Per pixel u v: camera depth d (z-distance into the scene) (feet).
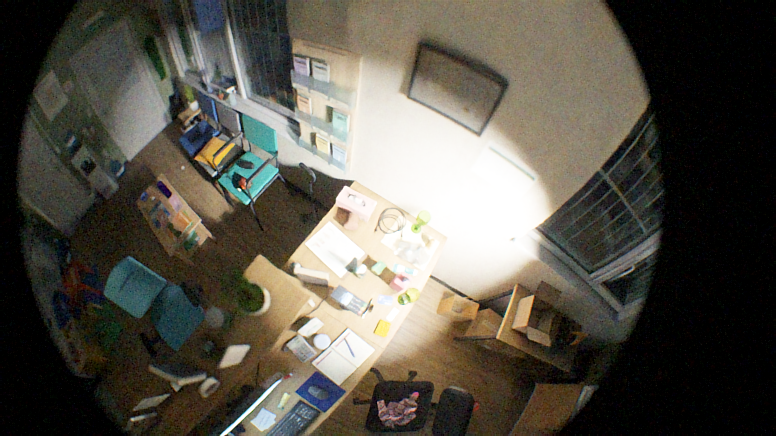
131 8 4.473
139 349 4.335
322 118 4.553
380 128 3.886
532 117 2.017
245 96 6.395
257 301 2.250
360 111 3.882
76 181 5.758
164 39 6.483
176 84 9.152
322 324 3.722
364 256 4.499
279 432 2.372
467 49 2.049
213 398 1.970
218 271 6.425
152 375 3.924
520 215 3.047
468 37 1.930
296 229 7.374
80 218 6.451
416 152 3.754
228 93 6.786
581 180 1.867
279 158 7.241
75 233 6.123
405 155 3.964
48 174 3.907
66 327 2.631
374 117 3.790
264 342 2.610
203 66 6.599
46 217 4.045
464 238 4.409
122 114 7.249
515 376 4.282
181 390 1.912
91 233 6.354
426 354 5.243
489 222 3.650
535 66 1.594
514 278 4.072
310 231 7.357
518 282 4.051
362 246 4.622
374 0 2.231
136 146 8.883
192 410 1.744
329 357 3.367
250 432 2.305
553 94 1.624
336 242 4.642
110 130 6.917
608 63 0.806
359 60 3.068
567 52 1.177
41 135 2.991
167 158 8.901
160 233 5.491
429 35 2.218
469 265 4.917
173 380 1.528
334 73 3.527
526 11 1.231
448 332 5.577
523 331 3.268
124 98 6.934
